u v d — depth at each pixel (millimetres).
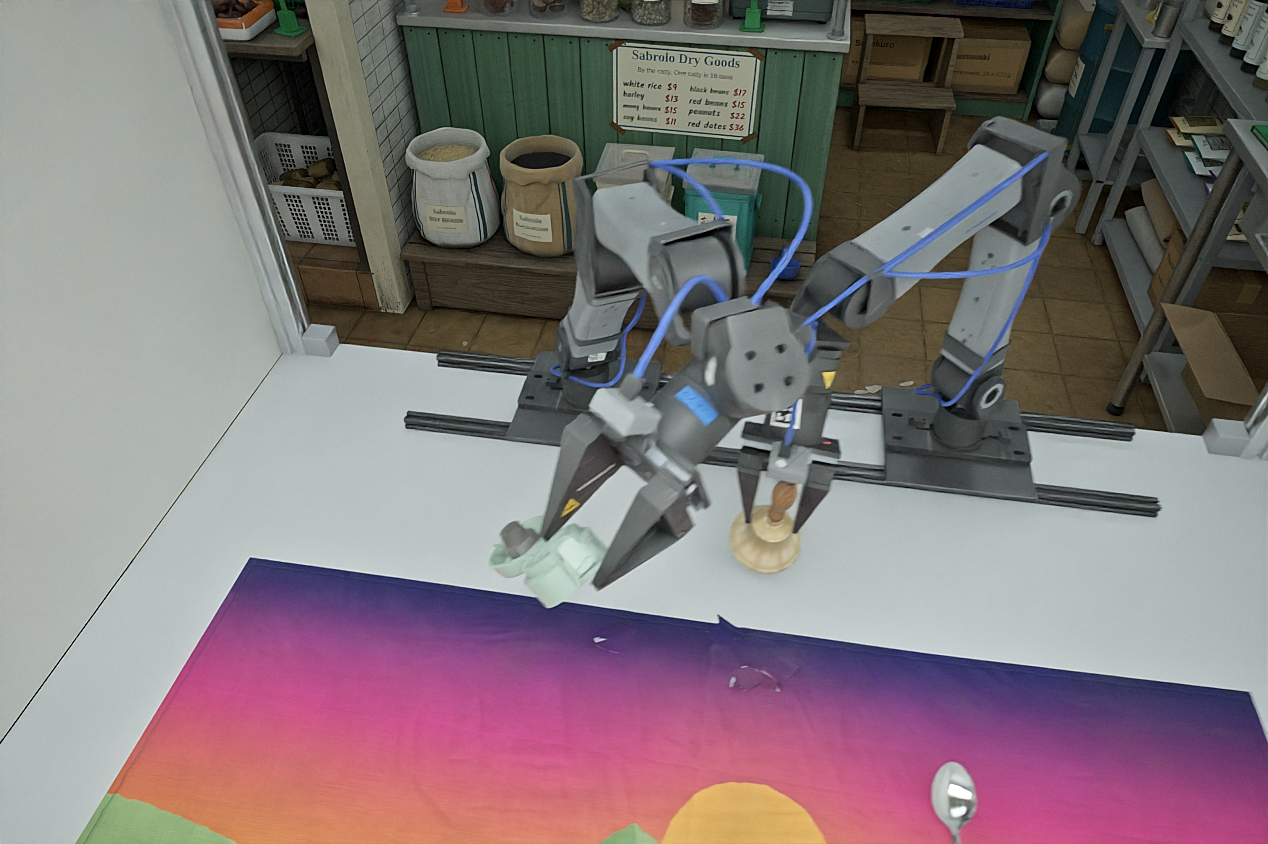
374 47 2531
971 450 1191
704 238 704
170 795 896
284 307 1342
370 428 1284
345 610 1056
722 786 900
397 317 2938
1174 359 2412
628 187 868
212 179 1186
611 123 2729
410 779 907
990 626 1036
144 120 1048
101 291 1010
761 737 938
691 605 1060
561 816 879
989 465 1187
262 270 1302
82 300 984
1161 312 2337
